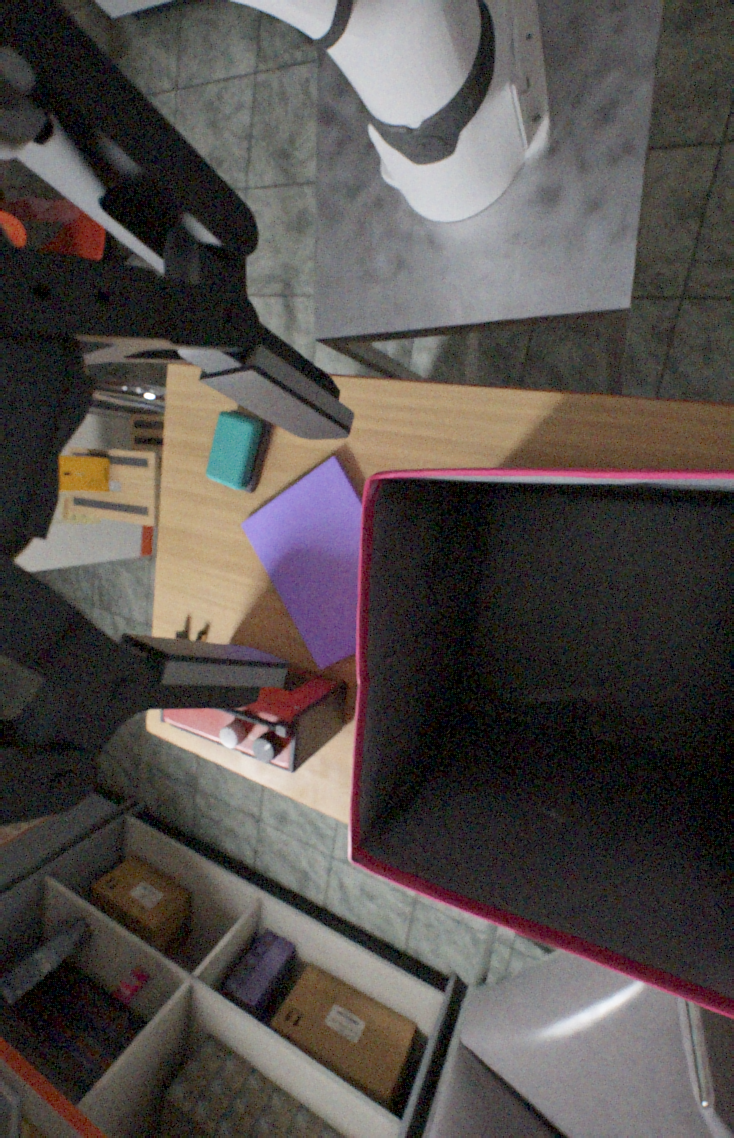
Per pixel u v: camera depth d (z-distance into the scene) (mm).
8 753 87
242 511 686
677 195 1174
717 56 1111
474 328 594
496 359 1391
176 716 624
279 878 1998
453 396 545
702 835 372
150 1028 1446
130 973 1675
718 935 292
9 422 79
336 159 615
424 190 534
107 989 1792
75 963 1857
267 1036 1476
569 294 529
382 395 579
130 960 1710
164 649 110
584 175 509
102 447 1725
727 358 1176
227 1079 1479
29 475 82
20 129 81
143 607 2113
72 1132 1185
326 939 1795
